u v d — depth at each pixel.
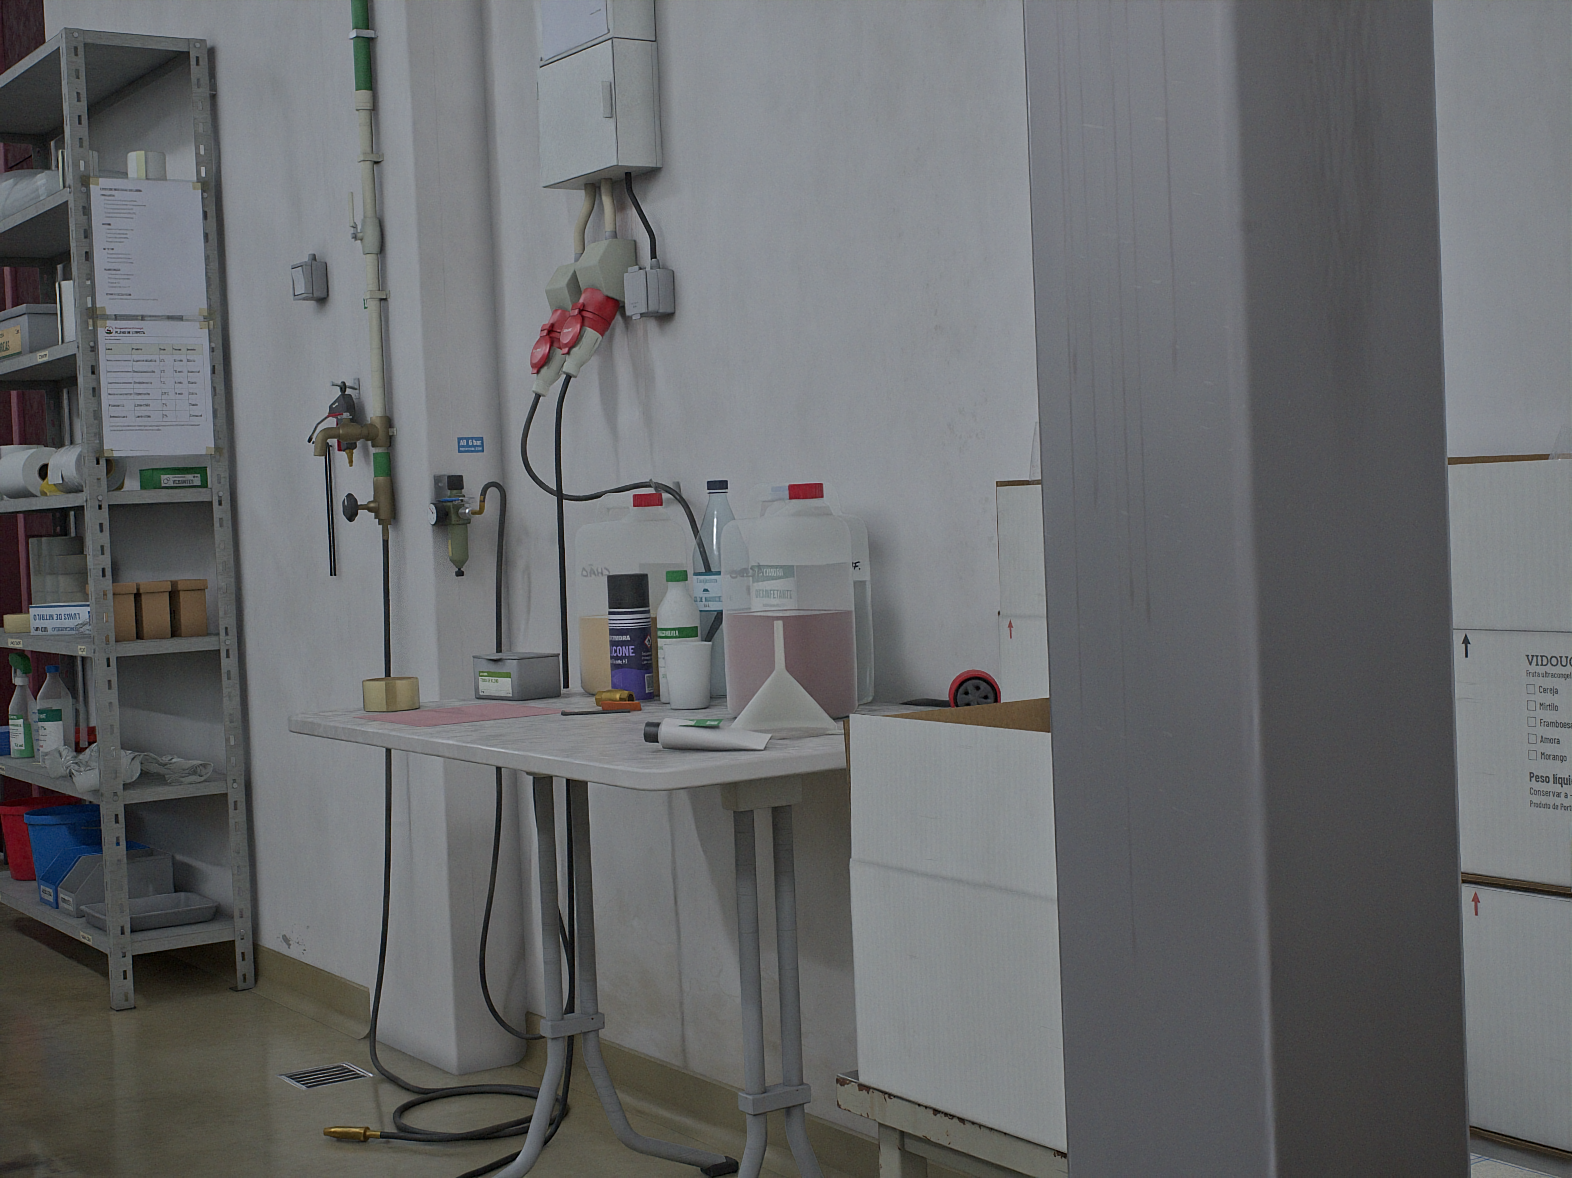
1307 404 0.363
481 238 4.213
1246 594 0.356
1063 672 0.394
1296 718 0.361
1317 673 0.364
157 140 5.363
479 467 4.212
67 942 5.734
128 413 4.883
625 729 2.954
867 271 3.219
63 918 5.236
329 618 4.614
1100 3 0.376
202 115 4.979
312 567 4.677
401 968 4.378
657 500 3.479
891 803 2.054
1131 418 0.375
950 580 3.095
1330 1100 0.366
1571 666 1.765
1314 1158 0.364
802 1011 3.468
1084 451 0.386
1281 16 0.359
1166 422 0.368
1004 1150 1.945
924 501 3.135
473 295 4.204
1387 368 0.373
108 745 4.865
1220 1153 0.367
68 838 5.594
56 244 5.809
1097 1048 0.391
